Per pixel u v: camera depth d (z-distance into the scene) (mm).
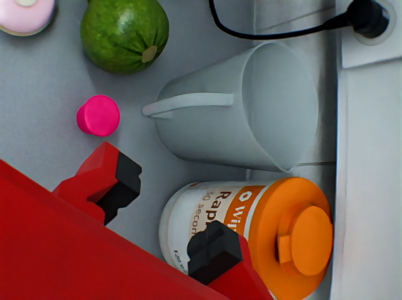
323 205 450
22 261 71
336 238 436
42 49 432
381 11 401
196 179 550
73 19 457
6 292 65
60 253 79
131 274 90
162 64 530
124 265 90
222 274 152
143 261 96
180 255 472
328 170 512
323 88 535
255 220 392
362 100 435
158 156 516
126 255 93
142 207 496
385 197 400
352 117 442
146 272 94
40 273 73
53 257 77
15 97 411
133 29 403
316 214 416
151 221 503
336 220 439
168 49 538
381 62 424
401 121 399
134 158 495
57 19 445
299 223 397
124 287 86
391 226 390
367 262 403
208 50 580
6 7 380
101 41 407
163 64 531
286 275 404
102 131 438
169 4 544
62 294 73
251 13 642
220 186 473
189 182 543
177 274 103
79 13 462
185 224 465
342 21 423
